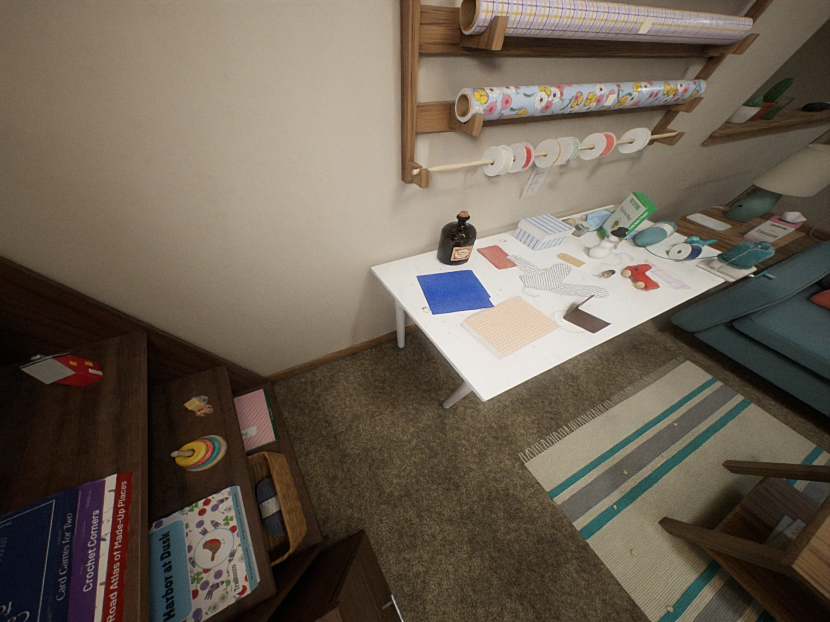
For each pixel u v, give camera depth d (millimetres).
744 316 1227
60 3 266
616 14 435
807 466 885
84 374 511
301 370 1304
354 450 1090
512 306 697
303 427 1143
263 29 336
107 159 377
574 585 850
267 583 569
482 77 498
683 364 1433
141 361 573
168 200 452
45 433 471
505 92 471
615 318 719
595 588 848
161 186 431
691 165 1223
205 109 376
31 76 294
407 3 356
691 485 1048
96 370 542
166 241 509
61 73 300
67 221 418
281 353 1088
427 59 437
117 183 404
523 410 1231
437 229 830
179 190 446
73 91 314
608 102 581
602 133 705
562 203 1020
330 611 470
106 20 284
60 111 323
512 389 1300
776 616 740
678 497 1019
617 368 1404
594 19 425
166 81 338
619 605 824
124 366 563
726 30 556
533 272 830
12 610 291
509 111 499
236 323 804
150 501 656
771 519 888
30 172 356
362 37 381
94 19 281
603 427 1188
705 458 1117
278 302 804
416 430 1153
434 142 571
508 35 406
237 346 911
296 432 1129
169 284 591
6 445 456
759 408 1278
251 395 1115
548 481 1039
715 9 585
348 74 410
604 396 1294
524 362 614
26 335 518
